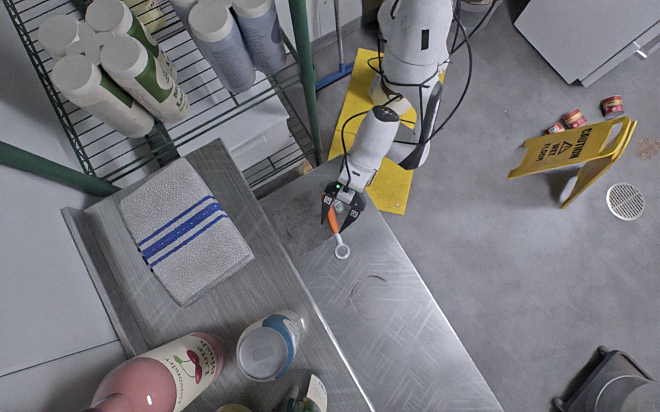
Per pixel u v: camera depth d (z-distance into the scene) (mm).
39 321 391
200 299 539
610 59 1875
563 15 1932
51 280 439
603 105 2126
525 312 1916
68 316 433
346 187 808
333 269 1062
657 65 2219
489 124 2125
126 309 528
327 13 1957
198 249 532
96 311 485
